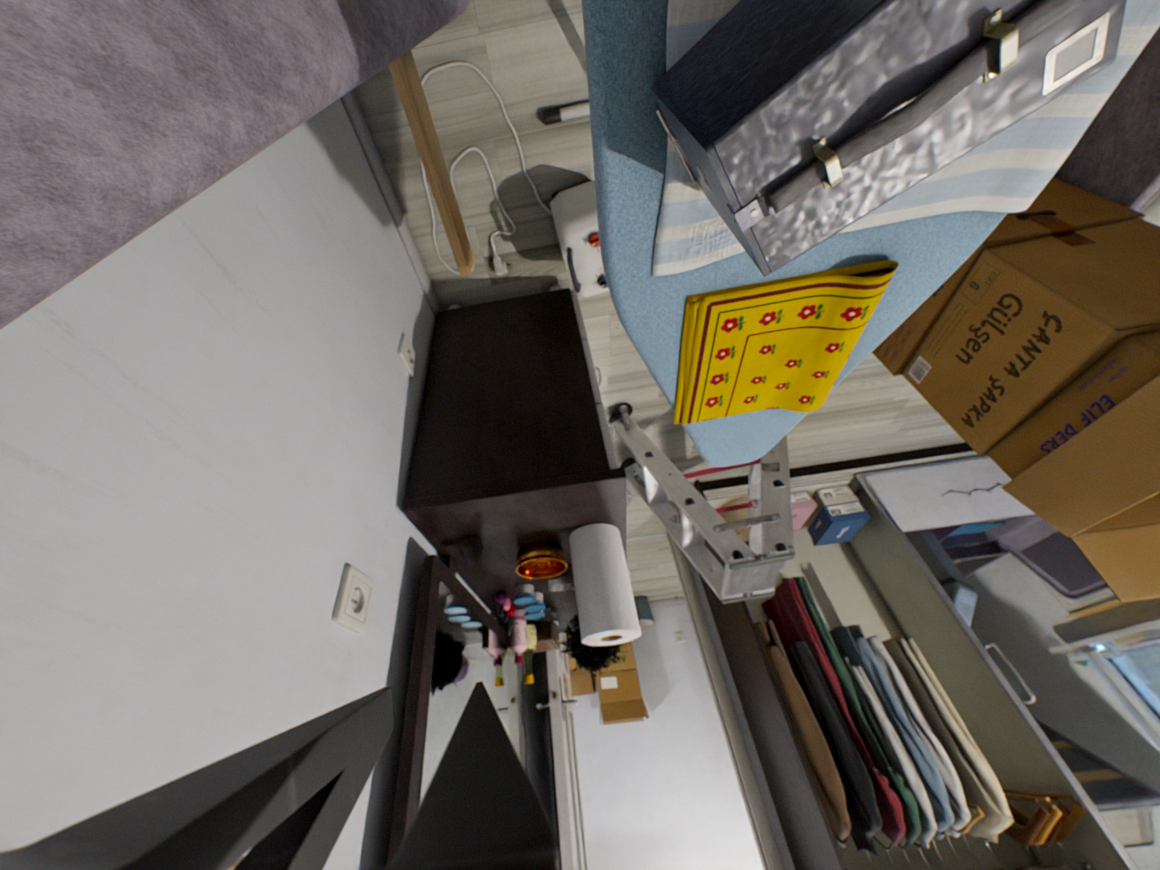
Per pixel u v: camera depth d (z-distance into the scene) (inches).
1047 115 12.09
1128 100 37.77
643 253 14.47
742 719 84.36
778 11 8.18
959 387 43.11
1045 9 6.20
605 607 32.38
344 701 22.92
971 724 74.98
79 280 13.30
